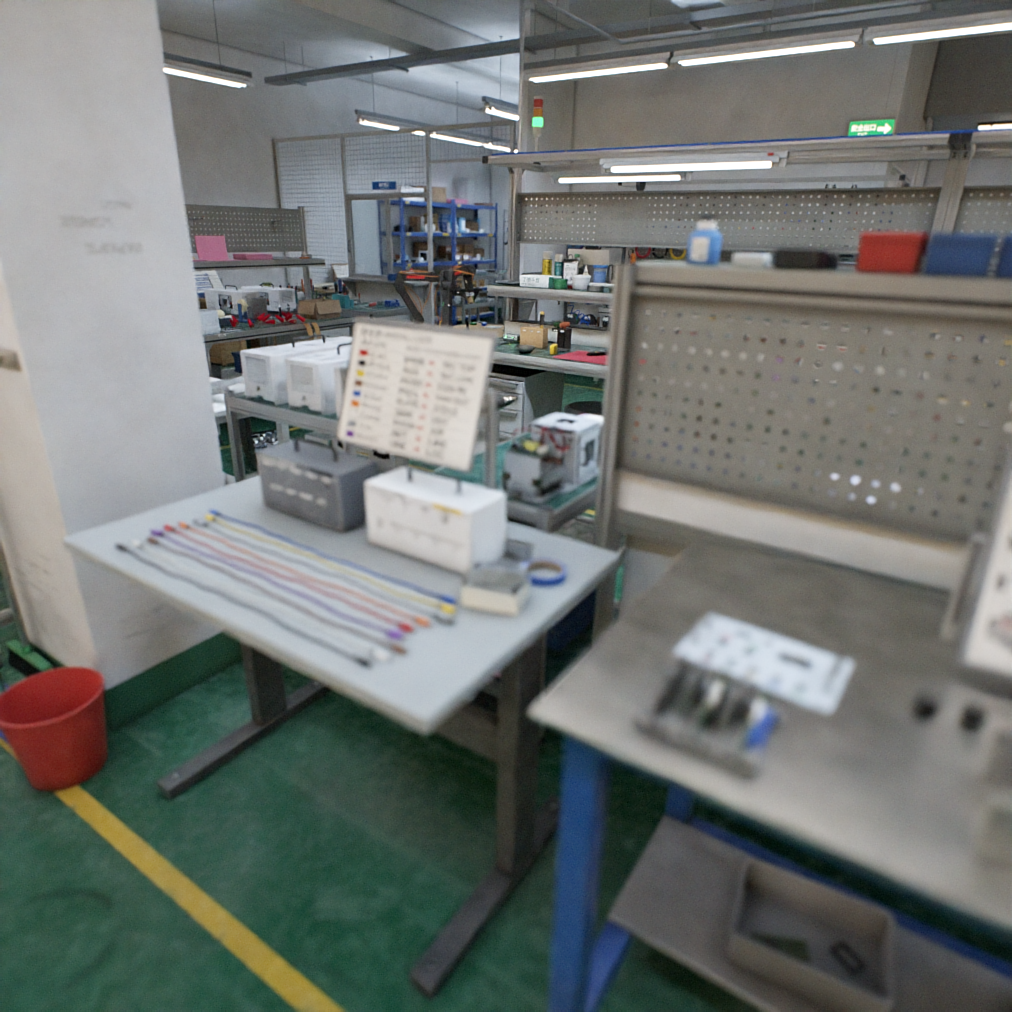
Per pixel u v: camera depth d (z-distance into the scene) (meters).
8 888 1.603
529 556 1.504
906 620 1.119
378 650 1.185
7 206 1.582
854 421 1.384
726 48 4.683
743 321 1.446
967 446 1.289
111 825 1.776
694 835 1.528
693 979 1.436
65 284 1.719
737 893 1.306
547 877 1.657
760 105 6.039
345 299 5.956
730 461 1.553
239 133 7.803
